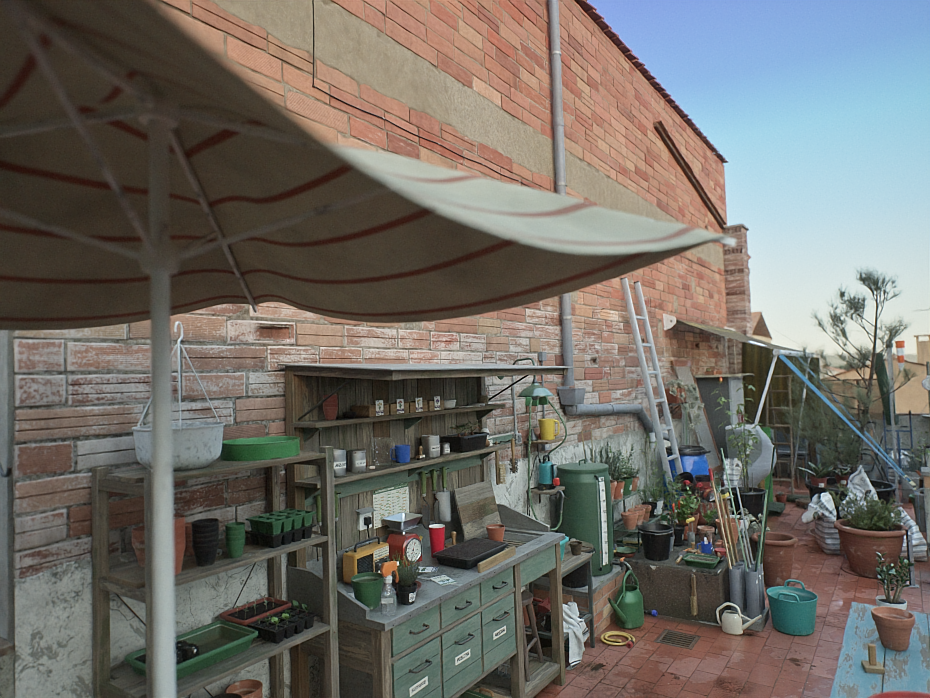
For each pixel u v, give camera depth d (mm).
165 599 1153
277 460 2342
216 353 2603
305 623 2467
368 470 3065
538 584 4531
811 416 6887
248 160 1344
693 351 8509
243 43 2796
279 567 2729
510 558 3306
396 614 2567
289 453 2436
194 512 2489
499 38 4663
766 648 4126
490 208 1132
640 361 6290
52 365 2100
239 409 2679
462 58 4239
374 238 1481
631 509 5387
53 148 1254
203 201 1548
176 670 2047
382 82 3549
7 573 2014
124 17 683
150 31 668
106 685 2096
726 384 8120
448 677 2840
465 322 4102
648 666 3929
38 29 752
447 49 4094
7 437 2034
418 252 1504
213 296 2153
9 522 2026
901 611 2432
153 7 417
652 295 7234
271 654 2273
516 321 4645
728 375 7992
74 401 2147
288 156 1315
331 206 1253
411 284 1626
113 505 2233
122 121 1275
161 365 1171
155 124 1190
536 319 4893
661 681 3732
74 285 1615
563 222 1220
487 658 3102
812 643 4177
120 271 1675
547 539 3665
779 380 9766
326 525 2528
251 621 2440
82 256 1539
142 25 659
